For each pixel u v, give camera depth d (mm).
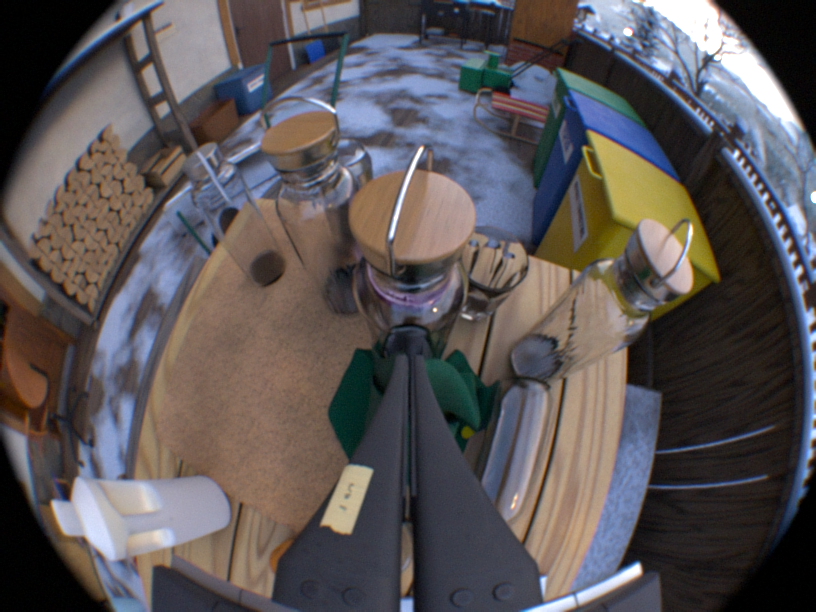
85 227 804
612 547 433
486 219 1425
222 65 1591
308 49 2482
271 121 1922
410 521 70
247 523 251
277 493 274
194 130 1579
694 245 490
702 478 363
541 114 1645
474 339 367
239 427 305
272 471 286
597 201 611
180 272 1268
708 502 285
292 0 1630
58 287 726
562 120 1063
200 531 180
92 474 633
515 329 374
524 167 1647
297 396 328
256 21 1502
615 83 1199
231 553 227
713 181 496
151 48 508
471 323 376
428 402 89
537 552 247
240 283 390
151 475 250
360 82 2237
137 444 498
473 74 1935
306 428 312
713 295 540
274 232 430
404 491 60
